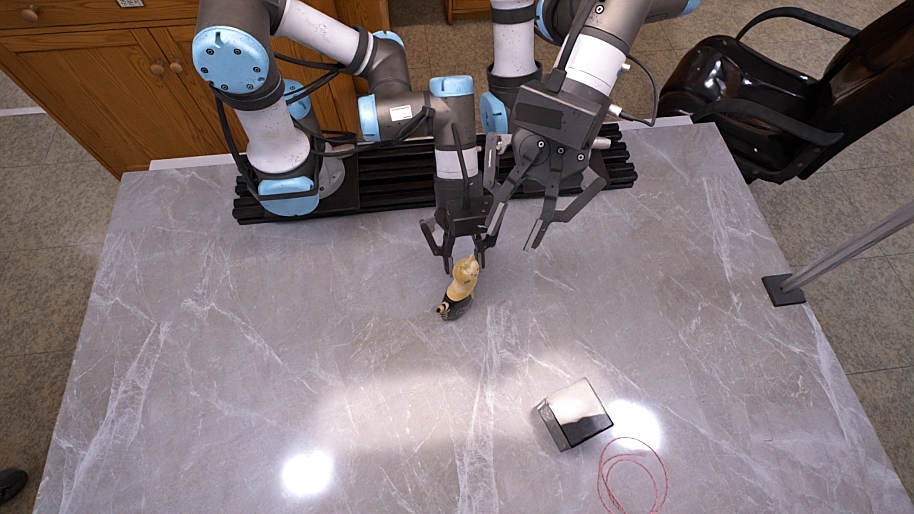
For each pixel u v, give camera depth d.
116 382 0.766
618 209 0.952
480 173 0.683
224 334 0.808
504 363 0.795
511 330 0.823
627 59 2.453
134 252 0.880
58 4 1.268
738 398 0.776
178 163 0.986
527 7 0.669
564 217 0.465
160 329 0.810
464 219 0.604
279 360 0.789
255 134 0.604
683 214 0.950
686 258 0.901
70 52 1.405
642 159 1.016
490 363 0.795
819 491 0.712
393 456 0.722
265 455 0.718
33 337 1.674
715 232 0.931
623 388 0.779
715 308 0.852
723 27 2.597
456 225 0.607
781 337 0.829
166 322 0.816
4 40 1.337
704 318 0.842
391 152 0.958
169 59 1.459
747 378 0.792
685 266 0.892
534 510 0.691
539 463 0.722
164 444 0.723
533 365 0.795
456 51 2.452
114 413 0.743
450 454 0.725
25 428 1.529
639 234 0.924
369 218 0.928
